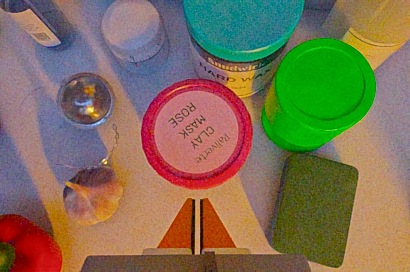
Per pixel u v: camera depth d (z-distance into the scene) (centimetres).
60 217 35.8
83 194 31.7
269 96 29.9
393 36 26.2
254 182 35.7
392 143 35.9
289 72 26.8
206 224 18.6
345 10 27.4
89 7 40.6
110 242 35.1
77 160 36.9
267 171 35.8
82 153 37.1
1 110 38.4
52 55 39.5
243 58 27.0
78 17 40.4
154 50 34.4
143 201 35.7
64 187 33.3
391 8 32.1
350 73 26.5
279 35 26.0
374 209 34.7
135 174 36.4
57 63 39.3
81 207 31.9
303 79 26.6
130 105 37.9
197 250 34.5
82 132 37.5
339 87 26.3
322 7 38.8
